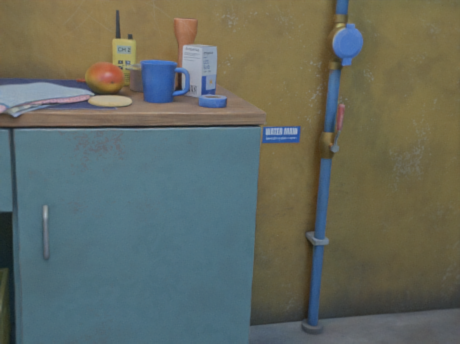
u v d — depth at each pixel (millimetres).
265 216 1881
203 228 1310
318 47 1772
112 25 1604
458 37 1881
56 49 1585
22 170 1175
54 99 1217
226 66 1715
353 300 2055
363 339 1935
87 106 1230
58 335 1290
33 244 1222
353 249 2000
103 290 1289
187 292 1343
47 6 1552
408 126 1924
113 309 1307
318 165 1880
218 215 1311
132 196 1247
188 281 1336
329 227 1953
